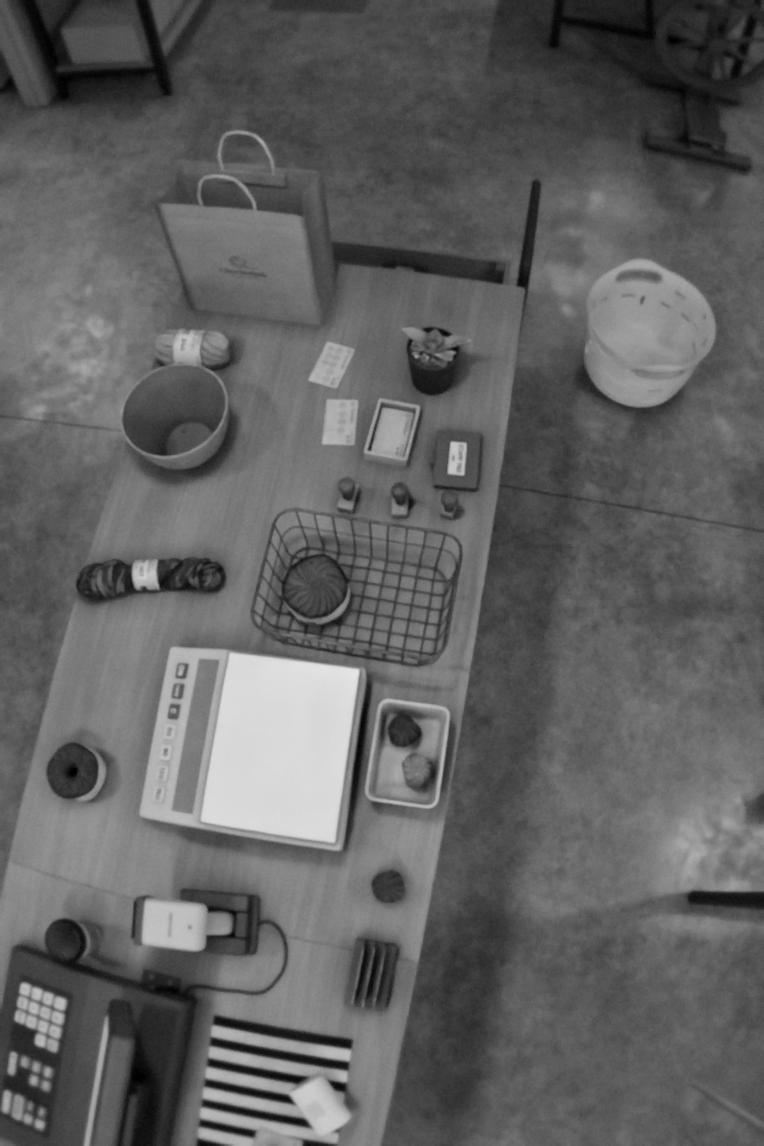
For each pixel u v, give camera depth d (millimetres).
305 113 2994
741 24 3230
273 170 1305
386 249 2221
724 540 2329
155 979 1156
